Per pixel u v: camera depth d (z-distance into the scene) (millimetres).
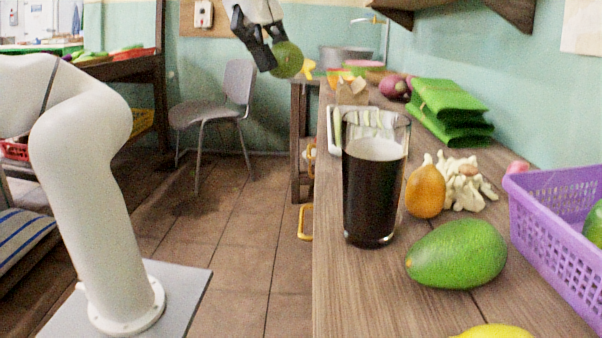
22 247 698
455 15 1032
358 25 2351
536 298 243
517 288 259
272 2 457
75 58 1283
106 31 1926
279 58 440
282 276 1164
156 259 1079
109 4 1883
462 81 970
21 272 643
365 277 271
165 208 1465
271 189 1890
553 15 555
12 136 197
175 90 2170
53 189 210
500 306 237
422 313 230
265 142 2417
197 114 1766
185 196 1629
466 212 404
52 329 213
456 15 1024
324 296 240
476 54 881
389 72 1534
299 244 1397
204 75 2197
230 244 1304
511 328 165
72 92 293
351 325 212
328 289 250
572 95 505
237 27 378
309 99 2410
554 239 250
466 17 948
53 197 213
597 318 189
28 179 1024
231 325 863
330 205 396
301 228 494
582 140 475
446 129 662
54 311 618
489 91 804
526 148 634
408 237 341
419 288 260
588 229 272
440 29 1168
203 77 2198
